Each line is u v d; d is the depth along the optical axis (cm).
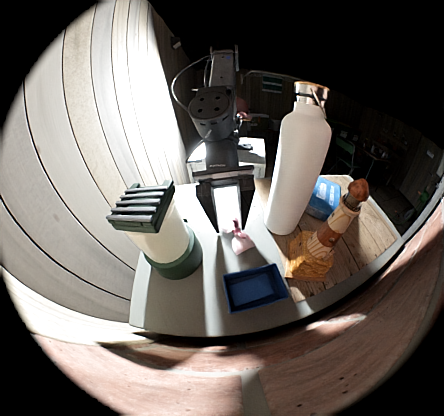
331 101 223.4
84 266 14.1
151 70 37.3
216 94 15.0
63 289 6.9
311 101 10.8
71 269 10.6
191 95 146.5
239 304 15.8
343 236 23.5
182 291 18.1
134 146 37.9
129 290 25.9
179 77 84.0
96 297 14.0
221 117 14.9
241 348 10.6
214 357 7.6
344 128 217.0
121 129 29.2
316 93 9.7
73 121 11.1
